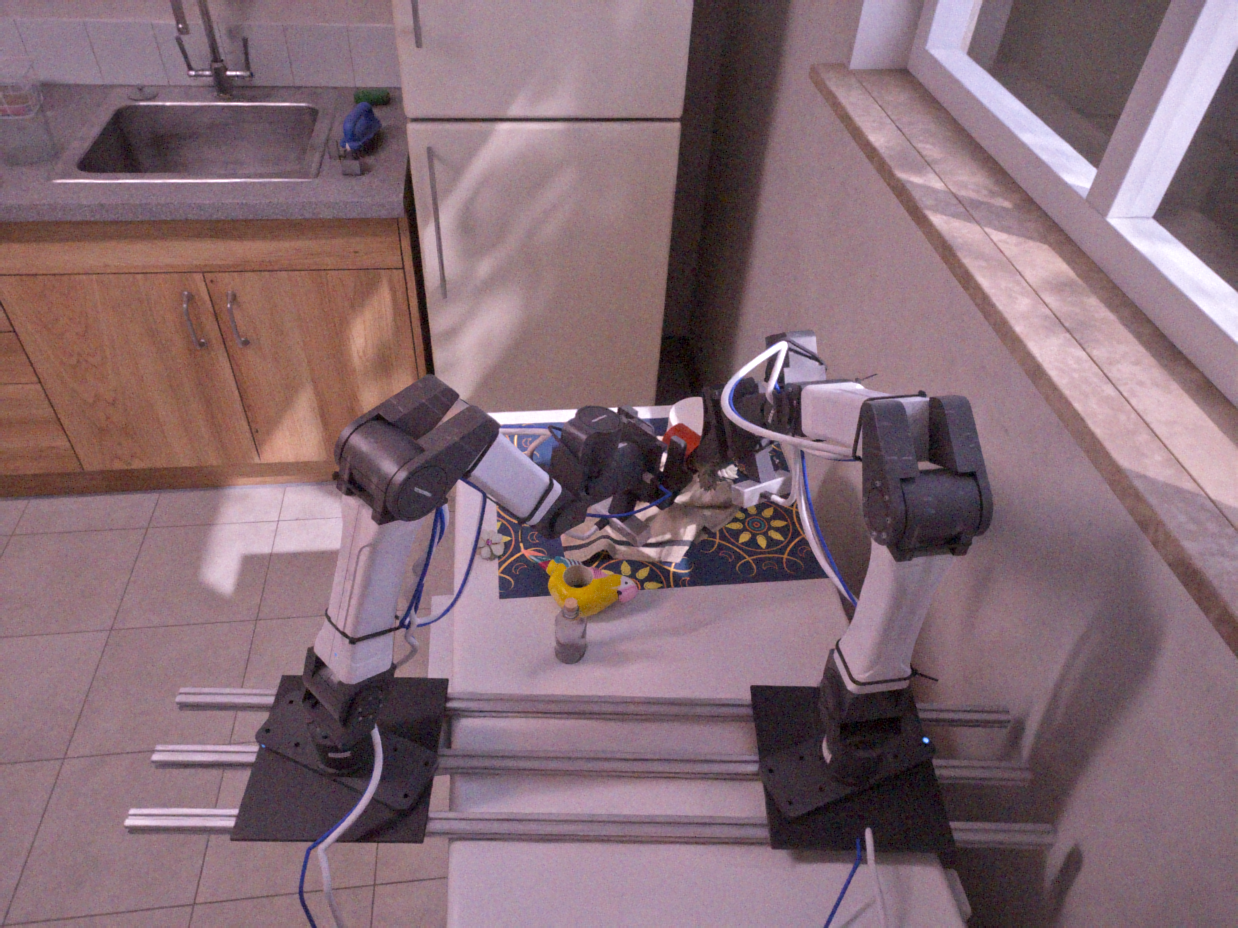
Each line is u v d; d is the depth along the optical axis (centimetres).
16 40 215.2
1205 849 81.3
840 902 90.9
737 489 113.8
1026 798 109.6
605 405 229.7
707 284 266.4
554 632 116.2
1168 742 85.2
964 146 131.4
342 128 212.0
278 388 221.0
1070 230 111.9
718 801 100.4
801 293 182.8
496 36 166.6
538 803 99.3
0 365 207.8
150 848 177.6
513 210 190.3
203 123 220.8
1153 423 85.8
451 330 208.8
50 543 233.1
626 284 206.0
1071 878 101.4
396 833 93.5
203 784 187.6
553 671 111.9
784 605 121.2
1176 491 79.0
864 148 133.5
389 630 88.9
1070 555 98.5
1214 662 79.1
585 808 99.1
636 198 191.8
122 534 236.4
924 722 108.1
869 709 92.6
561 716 106.8
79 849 177.0
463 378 218.6
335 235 195.5
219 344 210.6
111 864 175.2
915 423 80.8
